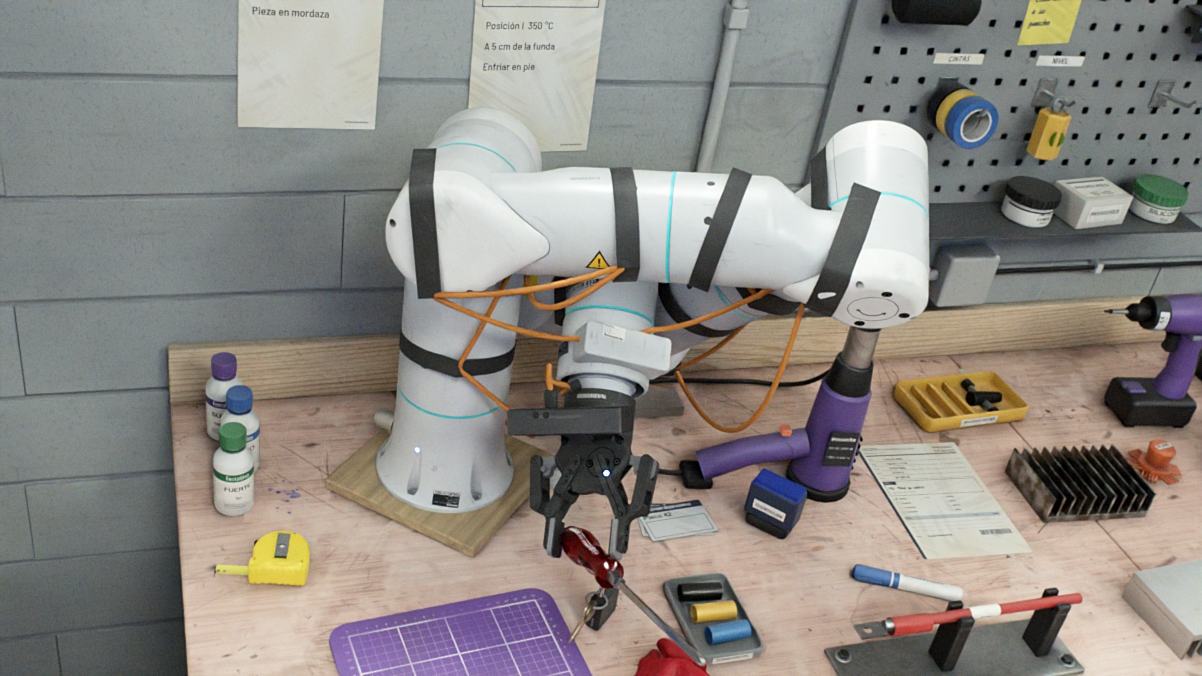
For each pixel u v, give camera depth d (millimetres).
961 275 1753
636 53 1455
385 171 1447
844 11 1504
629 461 1288
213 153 1373
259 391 1545
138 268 1425
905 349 1835
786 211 1138
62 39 1258
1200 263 1921
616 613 1342
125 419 1536
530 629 1302
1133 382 1781
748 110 1544
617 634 1318
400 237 1167
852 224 1142
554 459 1324
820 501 1543
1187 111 1735
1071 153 1717
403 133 1426
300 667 1224
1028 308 1861
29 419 1497
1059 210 1696
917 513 1552
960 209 1677
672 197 1146
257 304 1498
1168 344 1732
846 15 1508
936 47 1552
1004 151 1680
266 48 1322
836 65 1535
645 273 1172
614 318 1310
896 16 1465
